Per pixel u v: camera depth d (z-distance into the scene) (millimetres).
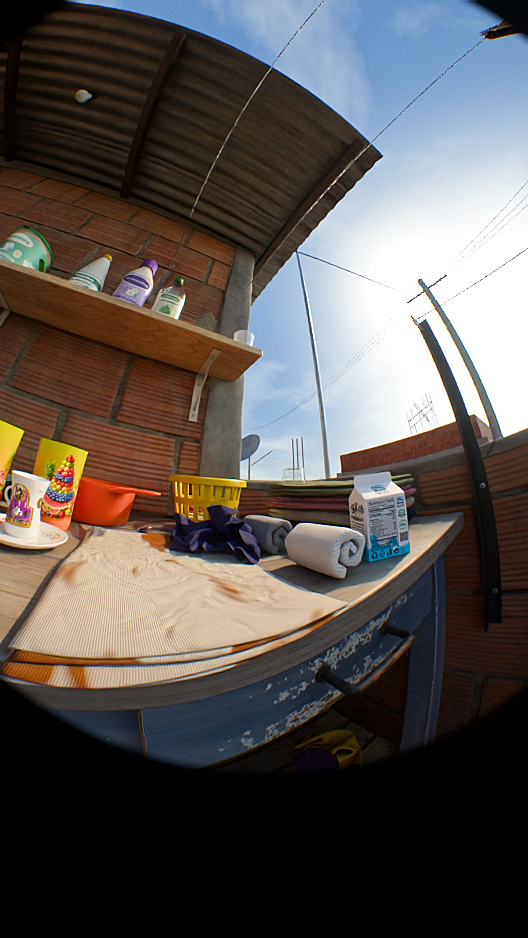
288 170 848
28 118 346
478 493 299
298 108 587
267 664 58
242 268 1092
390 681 173
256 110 606
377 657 97
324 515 327
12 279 301
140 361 593
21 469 283
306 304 1421
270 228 1138
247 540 228
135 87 435
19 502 113
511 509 229
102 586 88
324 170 838
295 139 714
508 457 275
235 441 636
